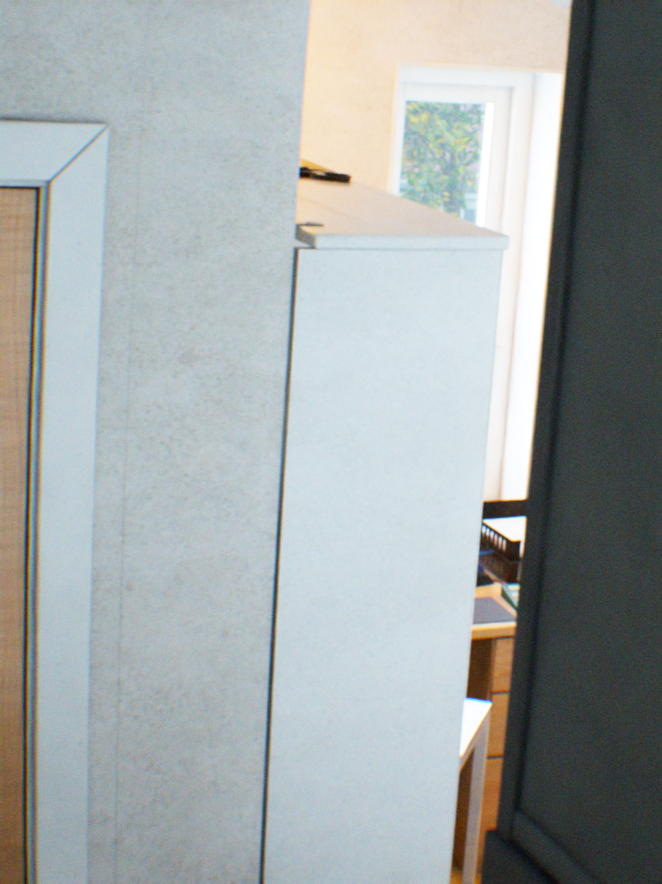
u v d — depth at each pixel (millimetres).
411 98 5189
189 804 2337
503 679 4657
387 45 4927
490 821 4726
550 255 681
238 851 2381
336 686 2393
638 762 633
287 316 2271
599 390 658
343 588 2370
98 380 2180
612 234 649
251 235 2231
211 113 2180
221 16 2162
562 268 675
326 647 2375
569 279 676
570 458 676
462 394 2393
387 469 2366
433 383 2371
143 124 2146
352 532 2361
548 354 683
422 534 2406
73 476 2174
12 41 2059
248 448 2281
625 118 641
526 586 698
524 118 5317
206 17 2154
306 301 2273
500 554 4981
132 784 2296
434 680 2456
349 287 2295
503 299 5398
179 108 2161
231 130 2195
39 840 2239
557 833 684
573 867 669
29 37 2066
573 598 674
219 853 2369
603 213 655
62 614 2199
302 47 2214
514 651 707
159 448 2230
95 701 2253
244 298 2242
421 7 4949
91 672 2243
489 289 2381
